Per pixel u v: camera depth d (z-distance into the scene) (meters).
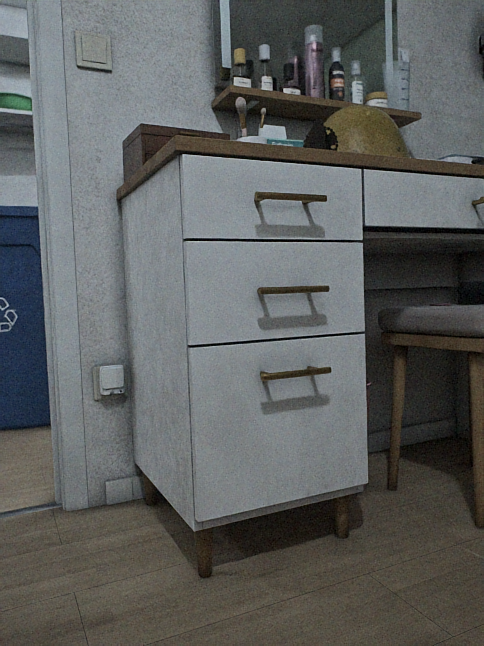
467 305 1.212
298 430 0.951
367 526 1.107
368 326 1.592
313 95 1.371
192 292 0.854
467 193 1.105
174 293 0.912
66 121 1.203
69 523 1.174
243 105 1.163
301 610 0.825
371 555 0.986
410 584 0.886
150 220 1.024
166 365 0.982
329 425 0.979
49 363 1.263
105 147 1.242
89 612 0.840
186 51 1.317
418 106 1.641
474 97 1.741
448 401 1.745
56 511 1.243
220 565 0.970
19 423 2.037
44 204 1.237
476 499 1.082
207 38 1.339
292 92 1.342
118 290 1.268
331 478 0.986
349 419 0.998
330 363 0.975
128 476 1.297
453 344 1.101
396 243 1.218
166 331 0.969
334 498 1.054
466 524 1.099
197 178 0.850
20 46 3.168
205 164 0.855
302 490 0.959
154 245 1.009
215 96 1.354
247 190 0.889
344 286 0.981
